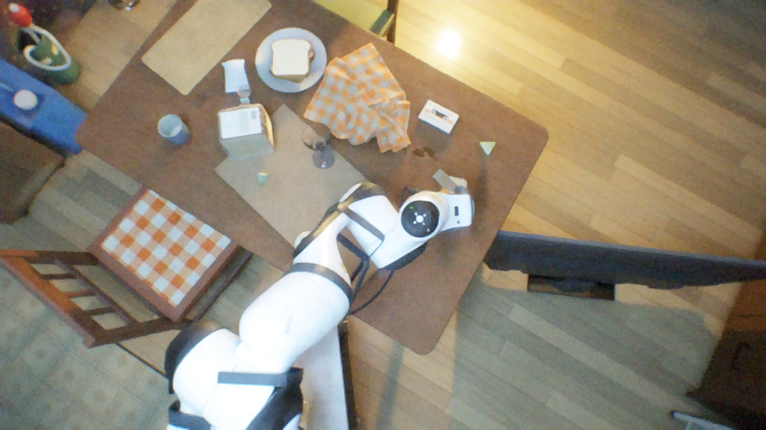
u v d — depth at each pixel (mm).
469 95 1414
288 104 1402
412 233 845
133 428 1859
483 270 2004
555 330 1954
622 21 2261
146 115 1390
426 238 849
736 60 2224
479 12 2262
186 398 654
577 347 1941
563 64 2209
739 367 1695
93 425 1859
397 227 862
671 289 1872
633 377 1918
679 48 2234
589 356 1934
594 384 1911
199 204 1336
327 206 1333
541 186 2084
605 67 2209
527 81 2189
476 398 1896
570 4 2277
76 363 1908
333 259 758
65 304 1217
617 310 1974
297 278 703
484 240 1322
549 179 2091
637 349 1941
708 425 1673
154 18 2239
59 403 1875
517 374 1917
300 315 658
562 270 1708
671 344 1947
